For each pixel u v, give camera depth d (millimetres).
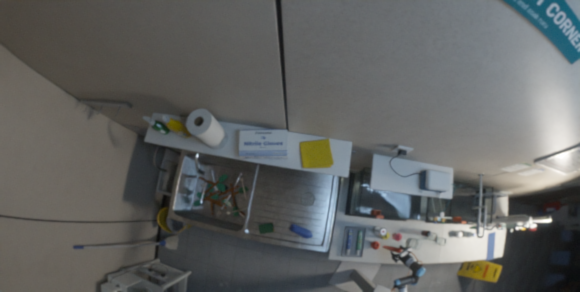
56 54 471
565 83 224
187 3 347
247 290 2119
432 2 259
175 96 823
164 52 521
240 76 621
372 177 1126
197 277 2140
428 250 1512
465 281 2058
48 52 445
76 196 1044
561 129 377
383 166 1140
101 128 1266
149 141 1031
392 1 287
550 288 1724
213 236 2265
